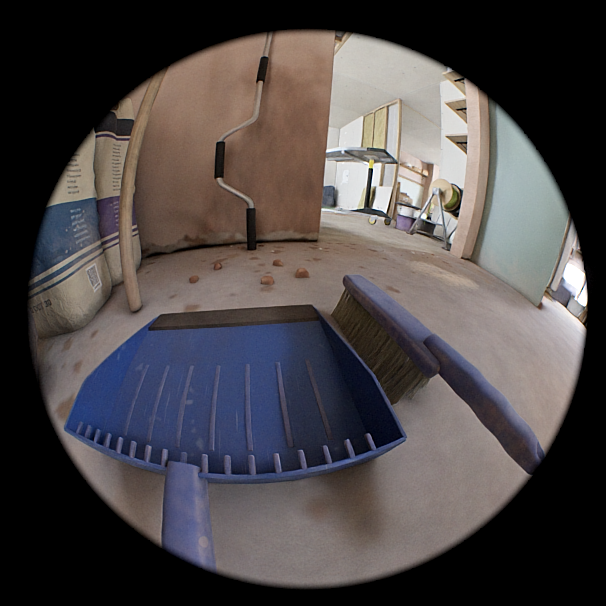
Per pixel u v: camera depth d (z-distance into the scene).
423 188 4.580
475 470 0.067
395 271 0.441
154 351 0.160
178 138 0.285
